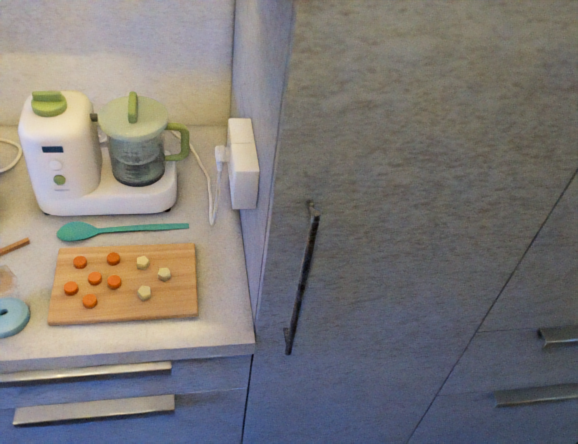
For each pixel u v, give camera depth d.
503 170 0.814
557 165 0.824
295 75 0.648
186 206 1.229
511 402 1.355
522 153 0.795
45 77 1.273
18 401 1.077
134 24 1.215
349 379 1.213
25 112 1.052
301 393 1.227
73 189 1.112
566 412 1.542
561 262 1.008
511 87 0.708
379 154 0.756
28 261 1.083
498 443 1.640
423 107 0.710
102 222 1.171
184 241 1.160
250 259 1.066
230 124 0.965
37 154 1.043
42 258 1.092
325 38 0.620
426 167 0.787
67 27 1.198
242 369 1.115
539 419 1.550
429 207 0.849
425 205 0.844
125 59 1.270
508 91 0.711
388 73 0.665
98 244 1.130
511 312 1.110
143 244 1.143
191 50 1.279
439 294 1.025
